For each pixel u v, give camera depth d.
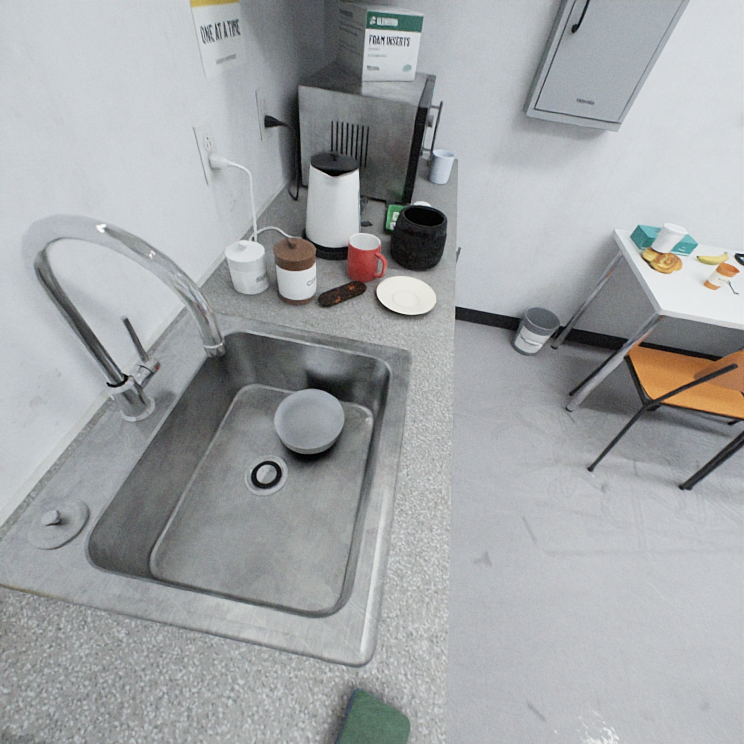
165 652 0.404
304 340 0.745
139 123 0.578
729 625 1.287
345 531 0.668
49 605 0.421
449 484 0.572
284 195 1.173
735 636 1.266
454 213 1.216
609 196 1.589
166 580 0.589
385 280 0.886
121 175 0.563
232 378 0.809
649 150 1.439
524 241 1.809
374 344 0.757
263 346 0.770
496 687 1.108
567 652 1.185
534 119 1.427
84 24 0.460
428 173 1.429
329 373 0.796
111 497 0.506
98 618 0.418
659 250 1.436
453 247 1.066
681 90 1.290
